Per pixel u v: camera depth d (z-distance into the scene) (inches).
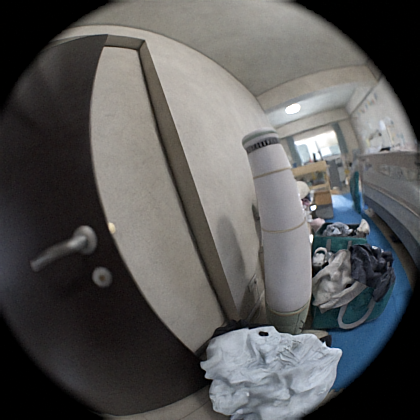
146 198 20.30
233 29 18.64
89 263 7.38
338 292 12.25
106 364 4.65
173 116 19.69
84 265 7.08
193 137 22.40
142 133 20.56
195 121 23.52
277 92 74.99
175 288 21.23
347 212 48.71
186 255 24.06
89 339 5.07
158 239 20.80
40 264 3.34
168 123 20.71
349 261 13.38
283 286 15.25
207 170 23.65
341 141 116.16
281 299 15.63
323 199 56.51
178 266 22.51
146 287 17.77
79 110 6.49
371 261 8.36
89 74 5.78
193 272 24.51
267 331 10.90
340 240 25.59
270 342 9.57
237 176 30.93
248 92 75.18
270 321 18.49
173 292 20.79
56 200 6.01
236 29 18.40
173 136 20.95
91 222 7.94
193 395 8.07
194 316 22.63
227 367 7.06
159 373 7.68
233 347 9.33
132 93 18.72
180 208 24.67
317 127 141.85
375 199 23.10
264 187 15.16
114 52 12.29
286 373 3.82
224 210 25.39
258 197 16.91
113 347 6.25
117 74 15.26
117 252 8.97
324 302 13.69
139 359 7.25
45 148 4.77
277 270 15.81
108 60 12.14
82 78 5.36
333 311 12.09
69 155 6.64
